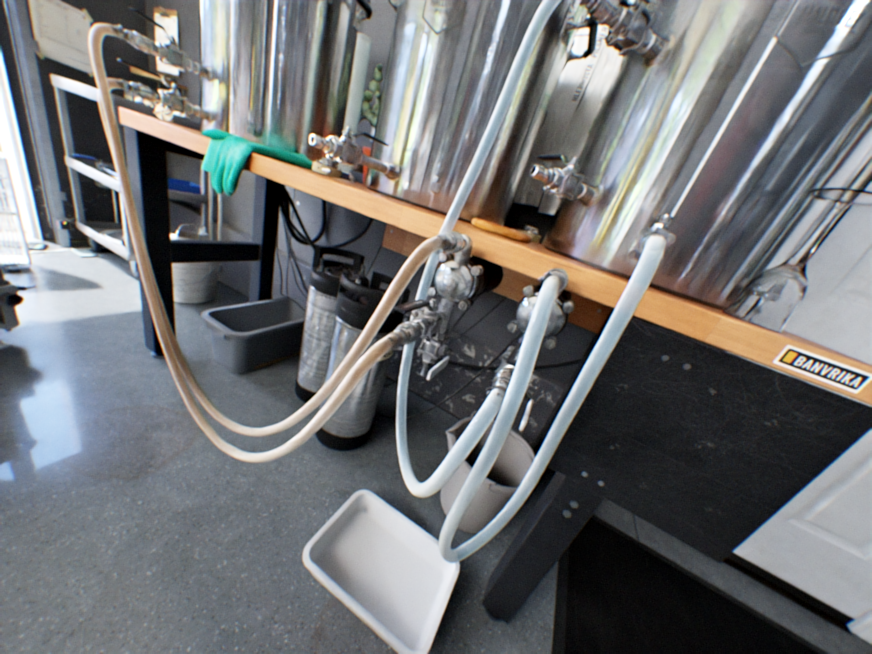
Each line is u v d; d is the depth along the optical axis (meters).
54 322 1.261
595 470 0.554
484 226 0.661
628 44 0.486
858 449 0.948
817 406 0.403
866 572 1.012
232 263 1.951
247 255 1.401
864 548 1.007
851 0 0.383
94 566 0.650
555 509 0.613
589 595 0.896
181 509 0.792
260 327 1.531
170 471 0.869
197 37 1.706
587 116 1.013
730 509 0.476
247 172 1.793
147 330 1.200
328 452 1.085
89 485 0.780
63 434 0.873
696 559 1.142
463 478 0.857
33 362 1.059
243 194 1.853
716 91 0.455
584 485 0.570
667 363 0.465
